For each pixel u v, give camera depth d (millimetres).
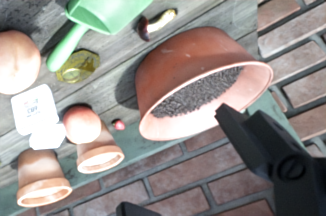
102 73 513
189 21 454
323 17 640
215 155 691
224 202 659
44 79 485
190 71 426
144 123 535
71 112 560
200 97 558
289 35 666
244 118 127
